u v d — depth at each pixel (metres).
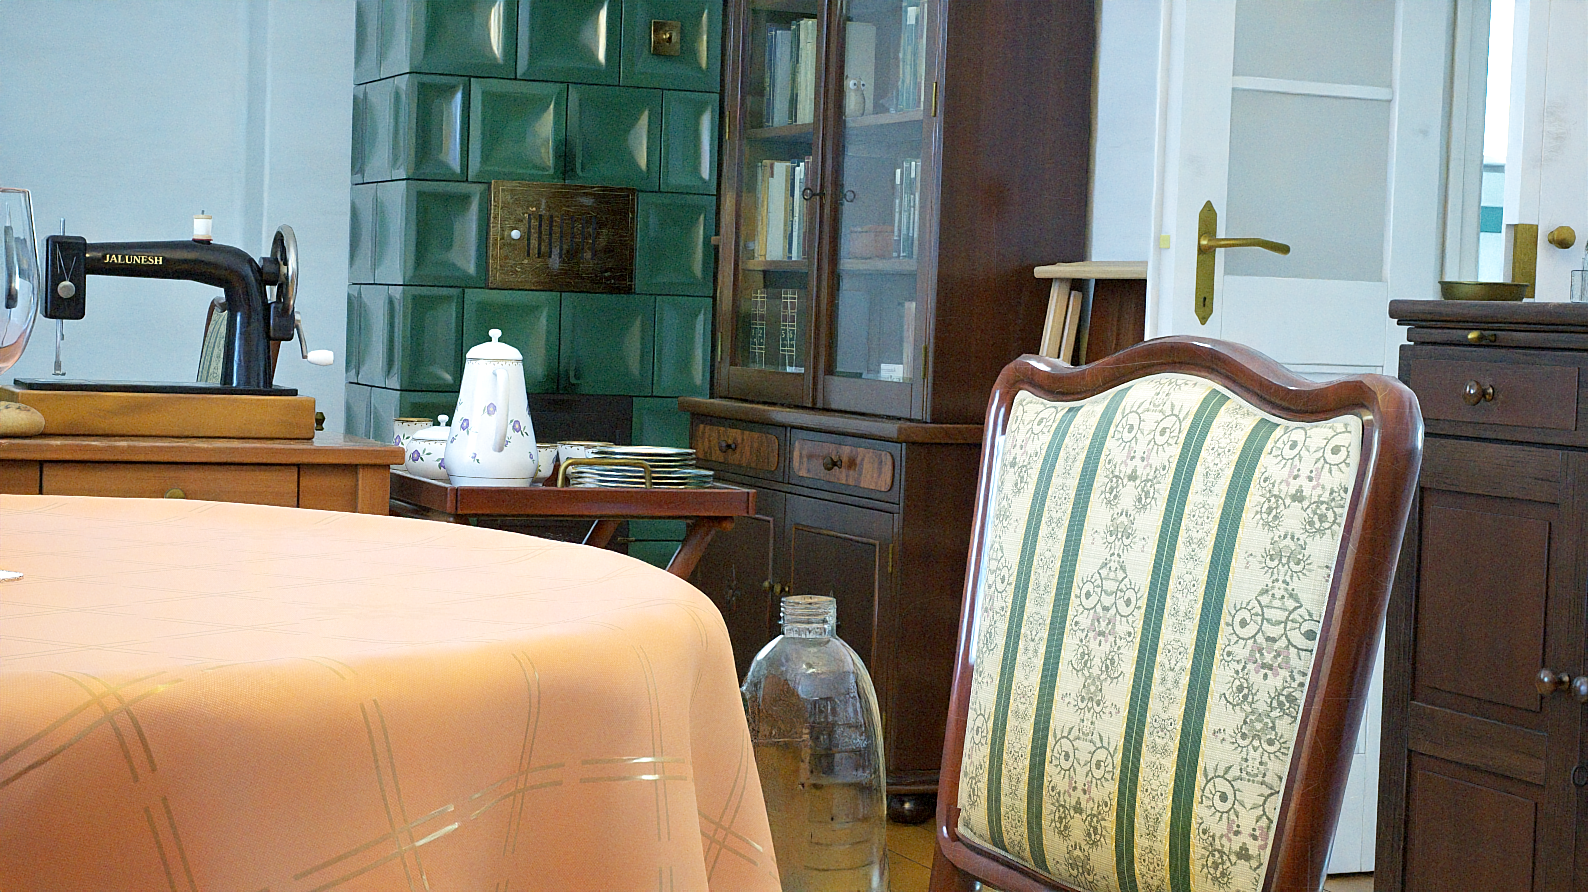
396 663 1.237
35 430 3.724
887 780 5.229
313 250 7.118
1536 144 3.826
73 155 7.137
